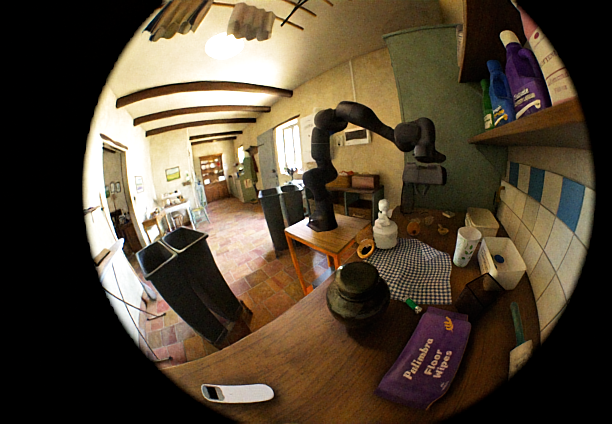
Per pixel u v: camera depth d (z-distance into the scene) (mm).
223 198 5542
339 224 963
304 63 1647
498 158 415
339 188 1922
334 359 143
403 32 516
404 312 231
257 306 952
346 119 659
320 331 210
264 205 1553
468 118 510
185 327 376
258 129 3766
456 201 652
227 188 5437
